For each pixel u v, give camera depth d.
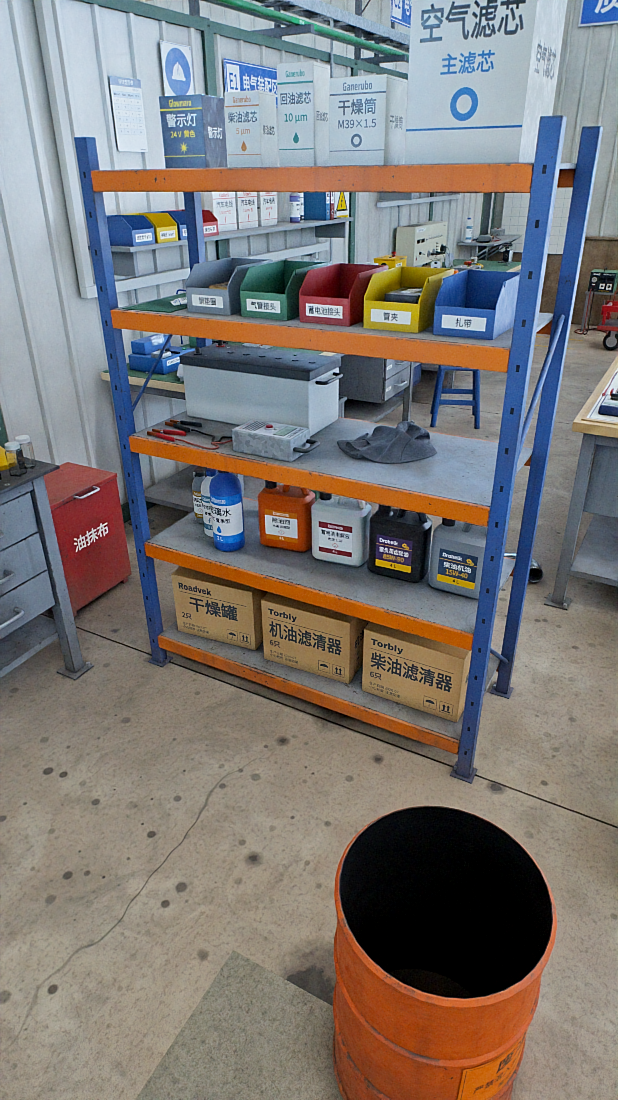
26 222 2.910
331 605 2.169
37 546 2.380
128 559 3.258
